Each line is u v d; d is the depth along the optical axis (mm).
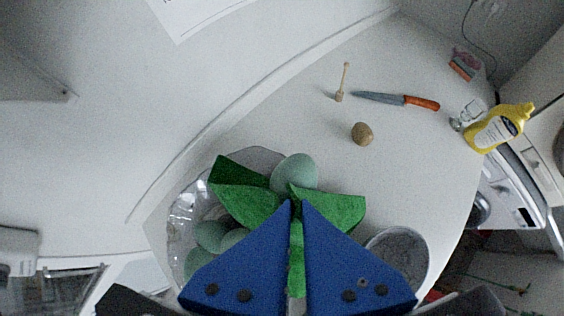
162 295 902
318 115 339
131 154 204
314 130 327
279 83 374
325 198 159
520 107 103
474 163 236
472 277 497
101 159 157
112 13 72
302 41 339
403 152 281
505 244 391
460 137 267
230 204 194
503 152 253
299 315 195
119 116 155
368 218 247
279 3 220
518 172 211
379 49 414
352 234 242
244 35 230
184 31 155
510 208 251
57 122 76
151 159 247
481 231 601
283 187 160
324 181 284
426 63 373
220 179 241
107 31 81
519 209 208
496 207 321
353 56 407
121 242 269
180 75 199
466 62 328
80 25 51
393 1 473
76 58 67
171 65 177
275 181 168
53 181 88
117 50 105
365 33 459
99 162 155
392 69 372
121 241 268
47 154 72
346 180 279
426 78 348
